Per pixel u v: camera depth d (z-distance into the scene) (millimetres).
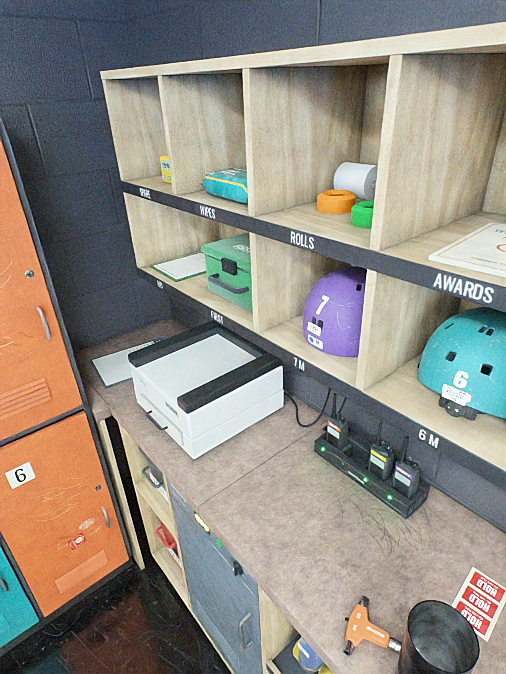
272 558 993
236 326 1015
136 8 1429
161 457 1278
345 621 874
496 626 857
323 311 852
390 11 820
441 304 844
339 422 1196
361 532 1042
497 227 696
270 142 792
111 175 1653
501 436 662
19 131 1417
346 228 746
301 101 803
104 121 1568
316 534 1041
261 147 783
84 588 1742
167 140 973
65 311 1733
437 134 623
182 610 1771
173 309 2033
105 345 1854
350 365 841
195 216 1411
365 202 777
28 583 1554
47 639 1702
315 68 796
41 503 1464
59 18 1377
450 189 704
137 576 1902
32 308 1208
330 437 1238
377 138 915
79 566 1677
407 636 681
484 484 1029
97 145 1582
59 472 1464
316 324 868
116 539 1755
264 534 1047
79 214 1630
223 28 1161
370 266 653
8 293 1155
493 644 831
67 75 1445
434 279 579
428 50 492
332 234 720
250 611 1134
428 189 662
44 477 1434
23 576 1565
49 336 1235
